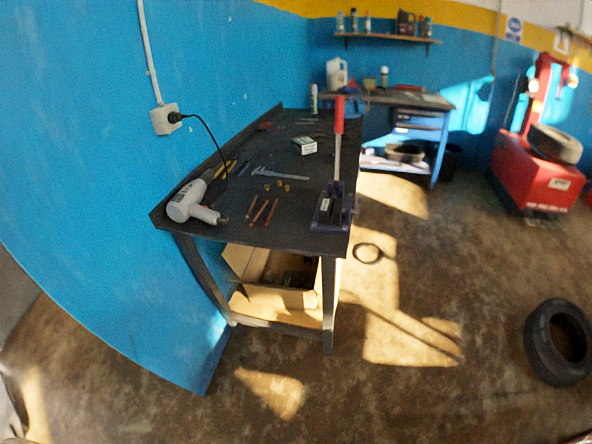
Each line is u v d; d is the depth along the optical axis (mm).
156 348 667
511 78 1785
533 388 771
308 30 2022
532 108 1722
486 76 1872
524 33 1442
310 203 723
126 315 554
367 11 1668
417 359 1063
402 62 2043
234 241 610
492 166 2275
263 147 1077
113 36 384
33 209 288
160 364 676
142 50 492
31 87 230
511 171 1882
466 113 2183
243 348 1162
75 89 338
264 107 1397
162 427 764
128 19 405
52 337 1000
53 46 244
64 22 242
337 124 604
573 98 1597
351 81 2182
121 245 548
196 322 918
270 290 1001
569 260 1388
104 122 444
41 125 278
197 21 667
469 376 934
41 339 956
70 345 998
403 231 1833
